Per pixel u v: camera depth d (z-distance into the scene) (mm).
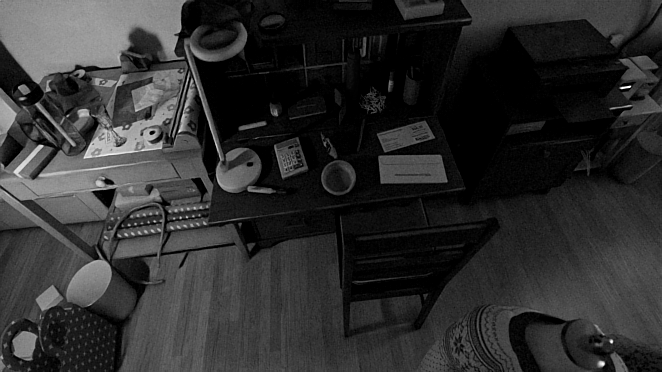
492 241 1708
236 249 1729
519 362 730
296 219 1566
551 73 1260
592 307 1504
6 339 1072
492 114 1462
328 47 1175
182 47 845
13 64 1333
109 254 1493
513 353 732
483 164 1579
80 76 1300
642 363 880
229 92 1252
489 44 1560
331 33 864
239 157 1056
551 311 1500
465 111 1718
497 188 1708
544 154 1498
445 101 1795
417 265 951
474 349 800
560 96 1319
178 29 1315
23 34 1253
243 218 954
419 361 1401
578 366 651
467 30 1489
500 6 1423
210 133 1244
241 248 1592
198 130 1137
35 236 1814
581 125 1505
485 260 1650
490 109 1475
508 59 1435
